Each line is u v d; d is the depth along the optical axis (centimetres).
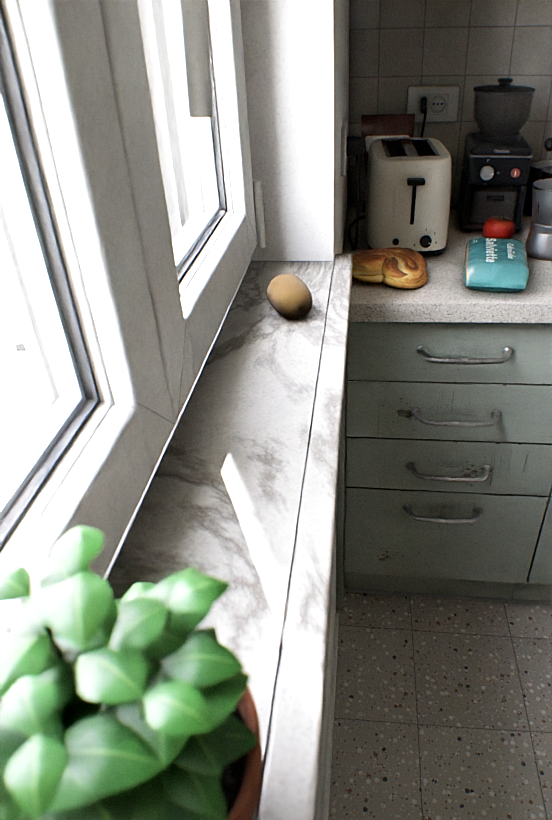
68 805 17.5
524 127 143.9
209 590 20.6
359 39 137.4
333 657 145.9
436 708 140.1
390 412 125.7
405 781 126.9
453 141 147.5
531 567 146.6
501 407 122.1
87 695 18.1
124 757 18.0
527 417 122.8
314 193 88.8
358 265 115.1
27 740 18.4
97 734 18.7
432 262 124.0
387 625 159.0
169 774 20.3
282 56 79.3
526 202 145.9
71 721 21.6
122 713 19.4
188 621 22.1
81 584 19.5
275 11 76.4
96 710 22.0
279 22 77.1
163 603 22.0
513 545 143.0
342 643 155.2
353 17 135.0
